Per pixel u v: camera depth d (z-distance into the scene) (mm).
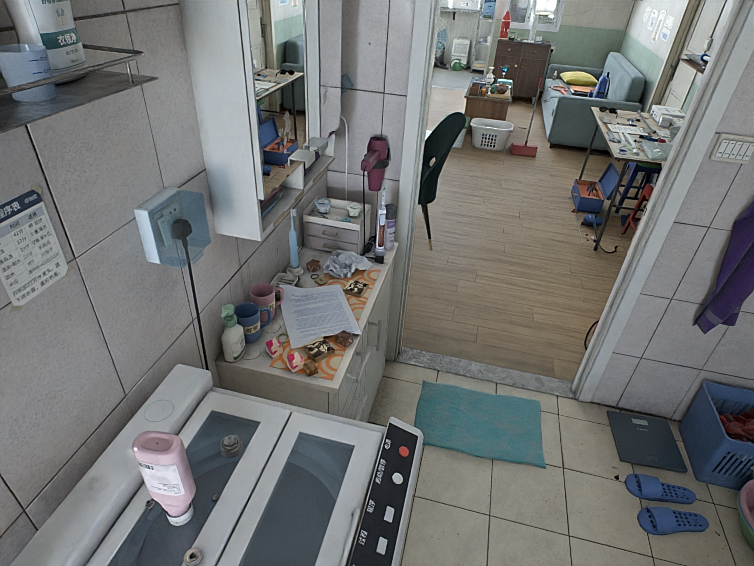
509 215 4017
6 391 706
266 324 1424
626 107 5038
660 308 2001
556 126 5304
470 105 5507
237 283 1383
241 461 896
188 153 1037
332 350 1367
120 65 805
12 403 720
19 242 681
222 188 1130
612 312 2077
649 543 1813
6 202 651
